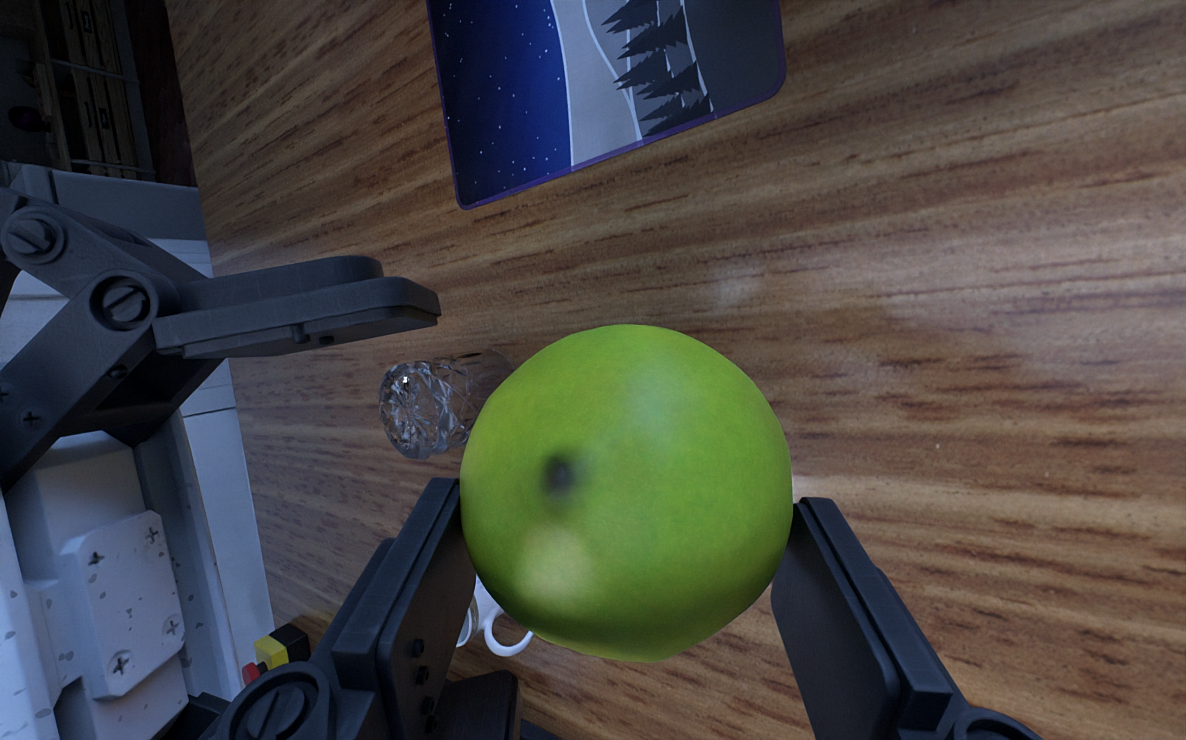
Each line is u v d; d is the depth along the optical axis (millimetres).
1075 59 215
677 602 69
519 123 394
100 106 3027
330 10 521
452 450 502
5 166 2762
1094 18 210
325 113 552
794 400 302
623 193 350
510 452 80
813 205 281
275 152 629
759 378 312
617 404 74
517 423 82
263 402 753
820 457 298
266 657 742
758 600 333
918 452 268
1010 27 225
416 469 543
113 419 90
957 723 59
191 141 777
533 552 73
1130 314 215
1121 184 212
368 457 598
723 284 318
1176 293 207
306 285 87
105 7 3061
